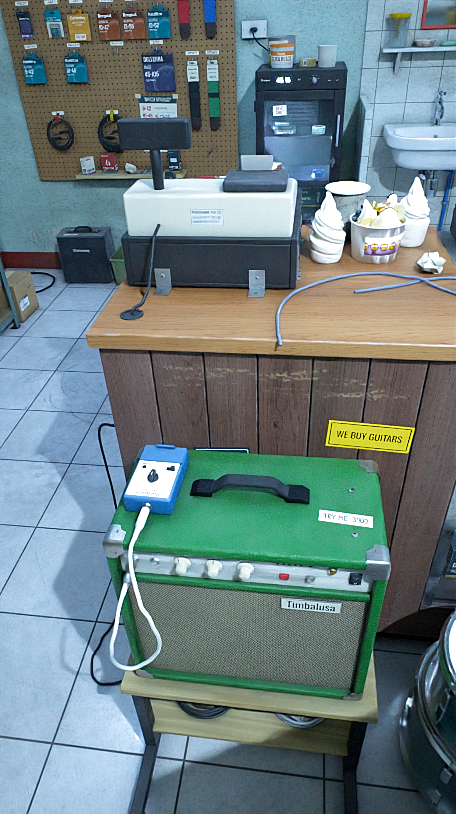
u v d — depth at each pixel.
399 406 0.938
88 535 1.727
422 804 1.121
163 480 0.857
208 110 2.863
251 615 0.888
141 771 1.159
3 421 2.228
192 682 1.025
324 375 0.921
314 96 2.425
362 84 2.719
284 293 1.017
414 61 2.636
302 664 0.957
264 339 0.882
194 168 3.044
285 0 2.566
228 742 1.228
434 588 1.212
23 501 1.858
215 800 1.139
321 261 1.122
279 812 1.118
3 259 3.547
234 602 0.873
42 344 2.736
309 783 1.158
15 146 3.119
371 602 0.813
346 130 2.856
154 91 2.843
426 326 0.897
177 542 0.800
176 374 0.959
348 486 0.880
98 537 1.720
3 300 2.866
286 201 0.942
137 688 1.034
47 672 1.373
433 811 1.111
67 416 2.241
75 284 3.325
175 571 0.845
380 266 1.104
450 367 0.881
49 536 1.730
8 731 1.263
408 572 1.191
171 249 1.007
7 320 2.779
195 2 2.597
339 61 2.642
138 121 0.922
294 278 1.010
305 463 0.927
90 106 2.925
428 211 1.150
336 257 1.118
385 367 0.897
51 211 3.319
